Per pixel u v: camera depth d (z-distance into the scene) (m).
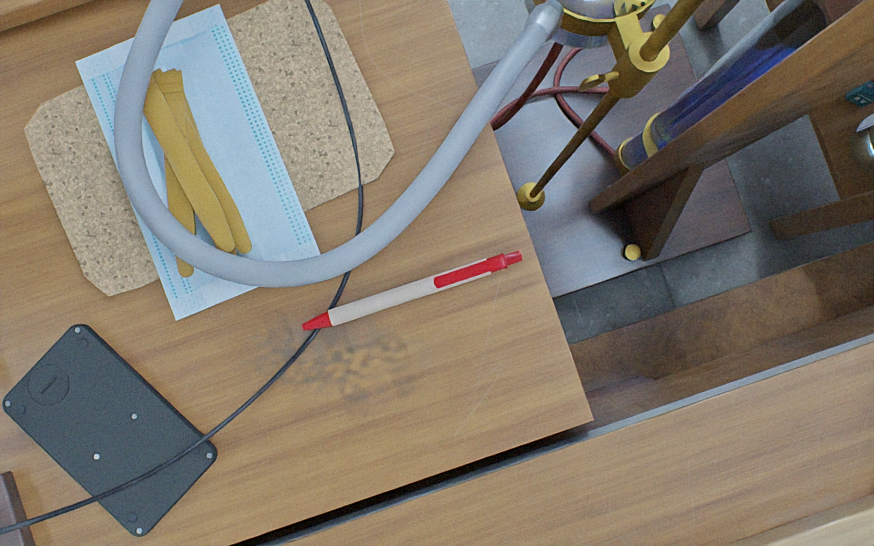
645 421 0.504
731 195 1.268
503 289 0.510
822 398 0.505
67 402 0.498
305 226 0.510
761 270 1.310
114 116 0.488
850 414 0.504
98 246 0.510
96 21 0.523
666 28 0.508
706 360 1.181
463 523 0.501
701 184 1.269
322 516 0.556
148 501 0.494
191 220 0.498
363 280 0.511
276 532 0.555
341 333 0.509
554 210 1.268
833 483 0.501
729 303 1.187
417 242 0.513
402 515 0.501
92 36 0.523
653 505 0.501
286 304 0.510
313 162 0.513
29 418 0.498
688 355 1.182
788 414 0.504
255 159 0.513
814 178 1.319
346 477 0.503
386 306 0.499
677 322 1.185
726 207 1.267
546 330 0.508
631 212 1.236
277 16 0.520
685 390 0.566
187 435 0.496
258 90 0.517
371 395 0.506
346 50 0.518
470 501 0.502
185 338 0.509
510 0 1.342
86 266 0.510
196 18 0.518
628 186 1.021
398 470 0.503
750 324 1.184
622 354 1.182
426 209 0.514
